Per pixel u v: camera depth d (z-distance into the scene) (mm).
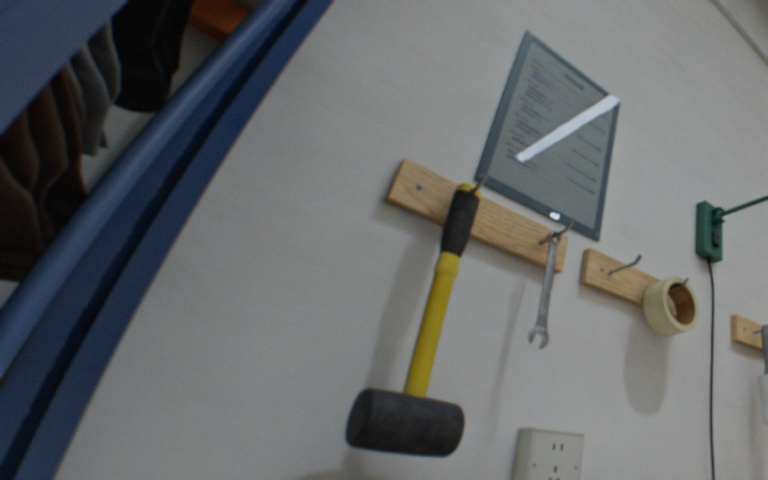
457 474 498
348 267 475
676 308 875
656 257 927
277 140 448
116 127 334
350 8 555
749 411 1013
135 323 314
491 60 734
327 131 496
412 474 459
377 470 433
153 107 279
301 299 428
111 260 285
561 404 646
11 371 223
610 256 824
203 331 352
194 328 347
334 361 435
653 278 873
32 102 101
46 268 155
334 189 486
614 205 874
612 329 773
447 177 612
